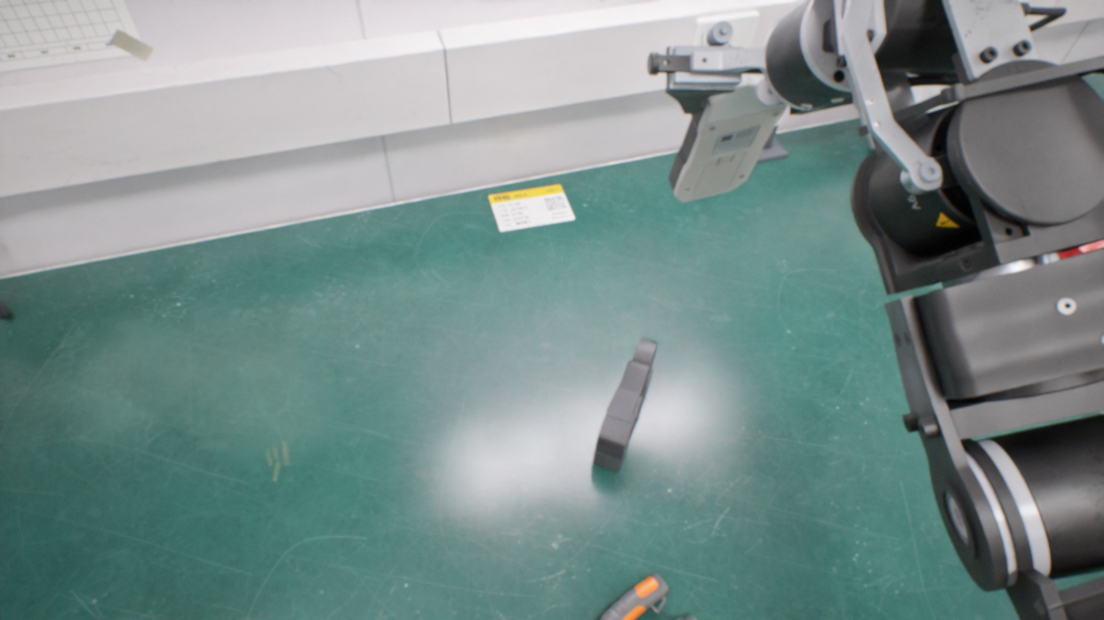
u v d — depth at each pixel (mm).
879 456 703
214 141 747
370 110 780
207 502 643
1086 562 254
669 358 770
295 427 697
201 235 879
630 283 840
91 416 695
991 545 256
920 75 329
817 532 648
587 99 866
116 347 750
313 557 615
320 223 884
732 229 909
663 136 1010
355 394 724
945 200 270
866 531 651
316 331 774
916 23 277
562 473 676
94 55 680
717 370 763
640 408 708
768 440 709
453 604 594
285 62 721
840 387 755
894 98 329
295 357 751
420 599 596
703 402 735
